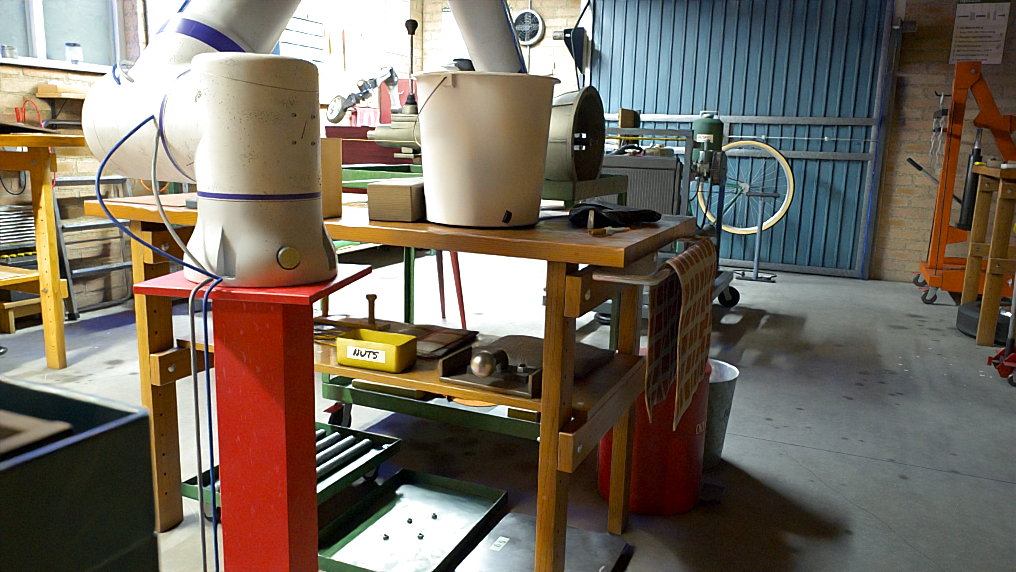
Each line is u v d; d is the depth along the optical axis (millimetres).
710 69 5682
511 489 2040
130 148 1024
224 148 935
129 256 4121
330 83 5476
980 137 4692
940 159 5191
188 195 1824
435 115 1337
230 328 1010
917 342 3731
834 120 5372
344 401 2282
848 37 5282
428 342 1717
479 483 2069
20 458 235
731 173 5743
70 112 3726
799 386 2991
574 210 1510
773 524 1894
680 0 5688
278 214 961
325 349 1695
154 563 290
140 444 274
